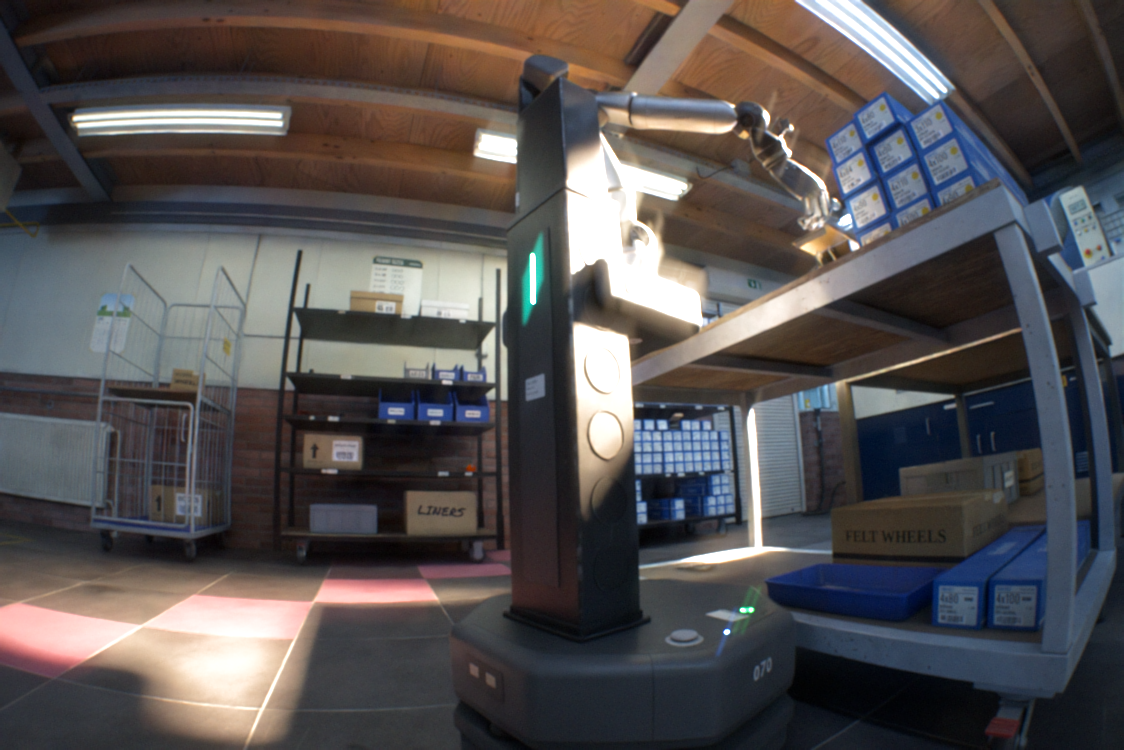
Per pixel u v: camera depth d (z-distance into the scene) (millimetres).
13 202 2424
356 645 1155
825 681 775
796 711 679
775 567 1195
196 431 2130
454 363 3764
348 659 1039
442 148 3289
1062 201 1945
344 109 2757
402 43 2286
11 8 994
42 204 2506
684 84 2684
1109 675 354
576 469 609
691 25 2005
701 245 4904
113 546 2024
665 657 479
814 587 740
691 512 3550
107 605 1042
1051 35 1464
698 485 3565
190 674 758
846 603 676
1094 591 392
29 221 2436
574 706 463
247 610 1349
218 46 1980
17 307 2382
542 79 988
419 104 2476
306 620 1339
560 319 668
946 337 984
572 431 621
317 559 2622
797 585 776
